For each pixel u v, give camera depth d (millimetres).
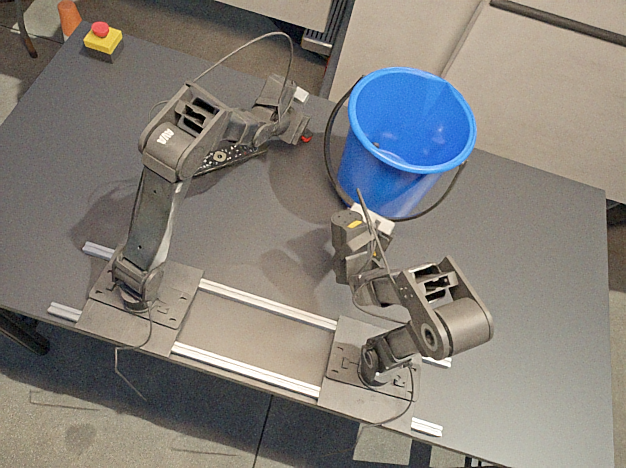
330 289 1077
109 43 1230
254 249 1092
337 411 936
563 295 1163
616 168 1598
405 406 960
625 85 1323
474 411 1003
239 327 1007
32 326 1480
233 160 1168
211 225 1103
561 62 1309
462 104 1031
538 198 1286
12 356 1612
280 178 1189
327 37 2054
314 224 1146
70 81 1224
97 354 1656
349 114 969
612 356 1953
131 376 1641
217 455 1572
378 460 1641
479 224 1219
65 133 1153
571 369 1079
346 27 2066
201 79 1293
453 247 1176
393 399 963
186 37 2383
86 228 1054
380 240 990
